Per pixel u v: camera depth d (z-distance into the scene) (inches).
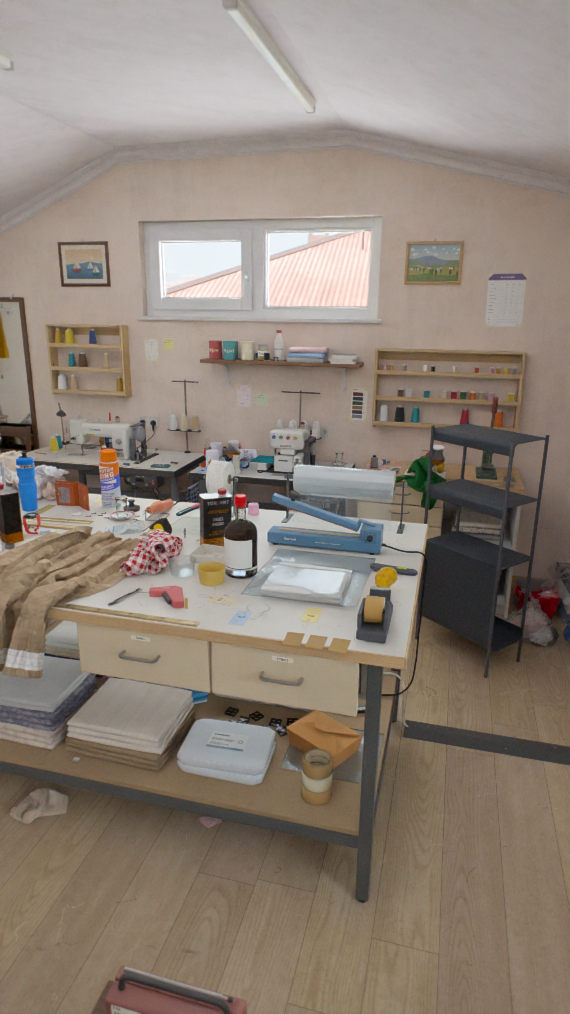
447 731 108.26
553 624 146.39
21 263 177.08
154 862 82.55
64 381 181.27
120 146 157.12
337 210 152.38
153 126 140.55
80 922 74.41
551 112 98.07
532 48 77.37
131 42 96.61
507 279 147.18
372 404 163.22
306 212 154.29
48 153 148.10
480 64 86.47
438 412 159.57
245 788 81.24
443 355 155.17
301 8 83.25
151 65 105.68
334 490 100.24
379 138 142.18
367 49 91.68
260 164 153.90
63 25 90.80
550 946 72.17
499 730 109.22
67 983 67.69
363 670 70.10
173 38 95.24
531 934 73.54
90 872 80.99
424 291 152.49
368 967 69.66
